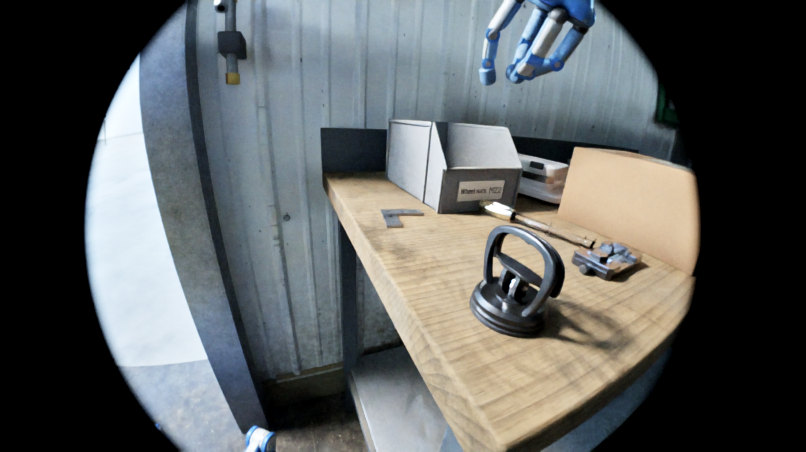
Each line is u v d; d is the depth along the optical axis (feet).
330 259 2.571
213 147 1.874
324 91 1.994
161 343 3.634
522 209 1.420
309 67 1.901
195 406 2.837
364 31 1.876
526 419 0.388
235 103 1.818
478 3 2.111
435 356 0.524
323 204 2.350
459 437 0.456
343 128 1.961
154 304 4.408
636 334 0.557
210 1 1.486
